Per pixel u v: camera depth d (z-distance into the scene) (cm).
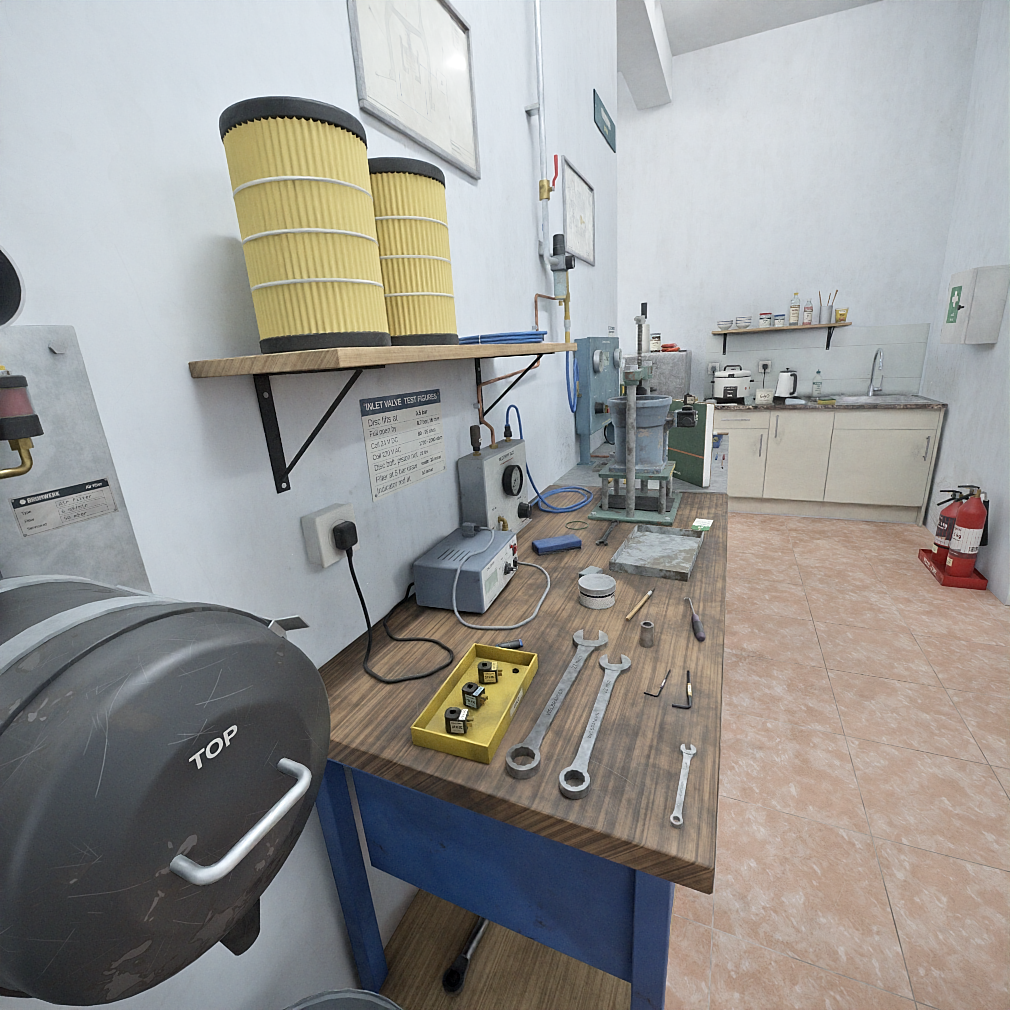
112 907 22.3
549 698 70.4
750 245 376.7
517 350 88.9
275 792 30.6
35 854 20.5
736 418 366.5
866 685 190.0
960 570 256.5
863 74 321.4
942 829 132.2
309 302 53.8
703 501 152.5
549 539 123.0
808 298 371.5
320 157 50.8
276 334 55.4
